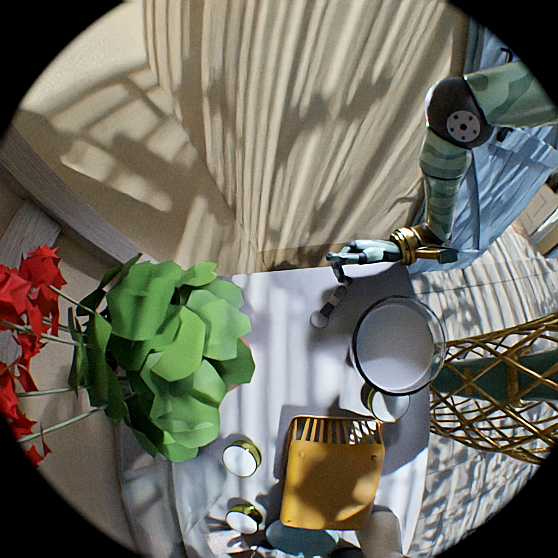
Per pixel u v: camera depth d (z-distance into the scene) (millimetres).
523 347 176
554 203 502
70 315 81
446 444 577
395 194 627
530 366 133
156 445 108
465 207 548
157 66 216
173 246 408
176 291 191
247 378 153
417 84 257
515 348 126
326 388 246
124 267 169
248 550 97
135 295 115
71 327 80
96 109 143
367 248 263
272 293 337
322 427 195
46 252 63
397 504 119
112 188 228
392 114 358
